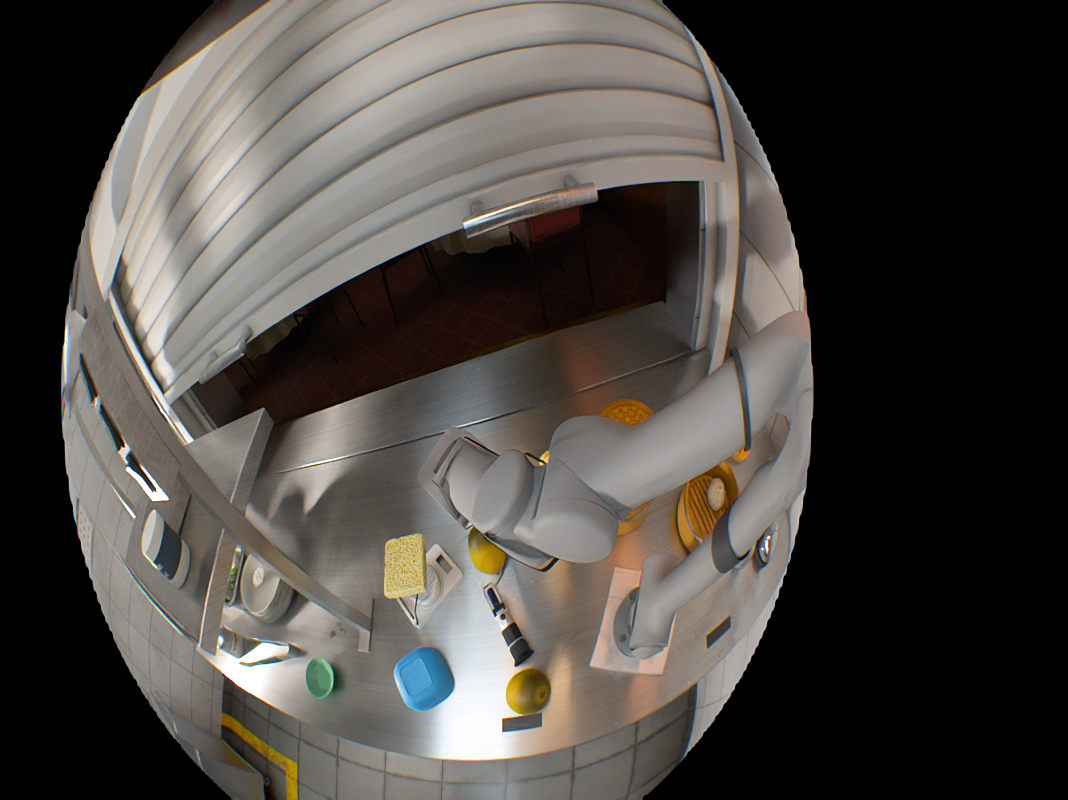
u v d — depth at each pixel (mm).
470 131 354
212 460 438
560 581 486
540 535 201
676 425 130
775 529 207
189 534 347
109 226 251
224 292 495
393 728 411
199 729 729
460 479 340
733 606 251
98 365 131
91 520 567
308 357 3168
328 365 2880
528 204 338
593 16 219
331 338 3187
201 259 462
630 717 271
